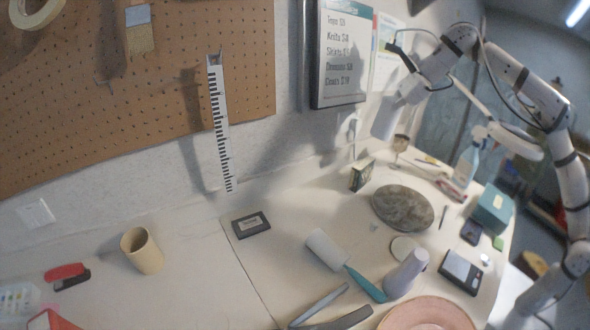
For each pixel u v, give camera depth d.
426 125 0.928
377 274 0.380
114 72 0.271
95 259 0.373
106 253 0.398
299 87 0.507
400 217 0.517
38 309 0.180
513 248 1.008
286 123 0.556
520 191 1.536
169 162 0.430
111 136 0.316
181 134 0.398
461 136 0.708
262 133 0.530
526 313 0.190
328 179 0.696
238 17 0.343
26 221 0.236
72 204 0.321
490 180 0.649
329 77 0.495
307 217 0.548
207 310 0.321
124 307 0.288
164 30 0.287
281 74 0.479
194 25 0.311
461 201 0.526
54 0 0.112
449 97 0.759
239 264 0.422
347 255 0.385
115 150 0.331
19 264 0.219
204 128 0.420
